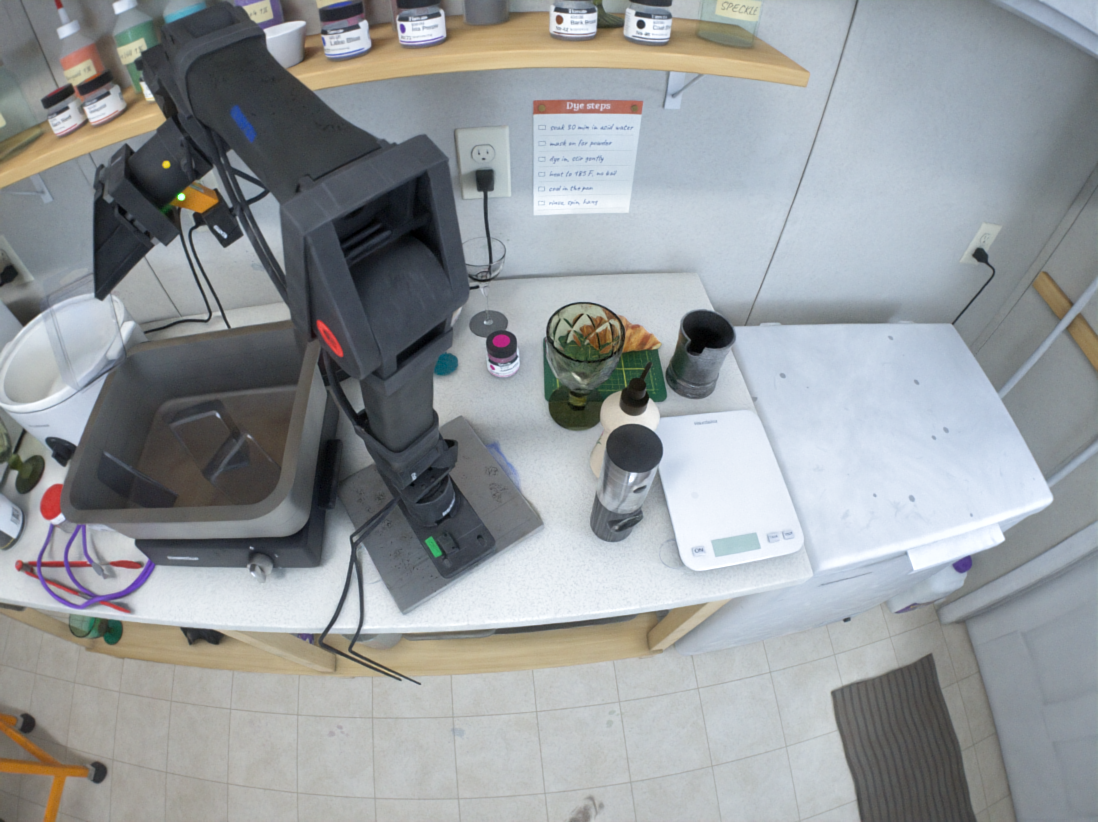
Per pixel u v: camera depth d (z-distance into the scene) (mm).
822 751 1128
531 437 692
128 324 591
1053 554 900
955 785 991
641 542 604
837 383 823
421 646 1188
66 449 581
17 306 735
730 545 579
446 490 559
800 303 1026
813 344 877
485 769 1136
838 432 761
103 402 496
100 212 301
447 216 263
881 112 656
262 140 226
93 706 1091
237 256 780
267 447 579
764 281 960
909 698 1183
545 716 1226
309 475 534
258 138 226
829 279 971
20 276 679
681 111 668
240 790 1032
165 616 516
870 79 610
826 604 950
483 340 797
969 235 872
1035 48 508
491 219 801
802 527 669
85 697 1102
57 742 989
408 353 323
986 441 749
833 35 557
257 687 1219
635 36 432
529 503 634
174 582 545
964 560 1142
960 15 495
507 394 734
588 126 680
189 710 1147
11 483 605
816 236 875
